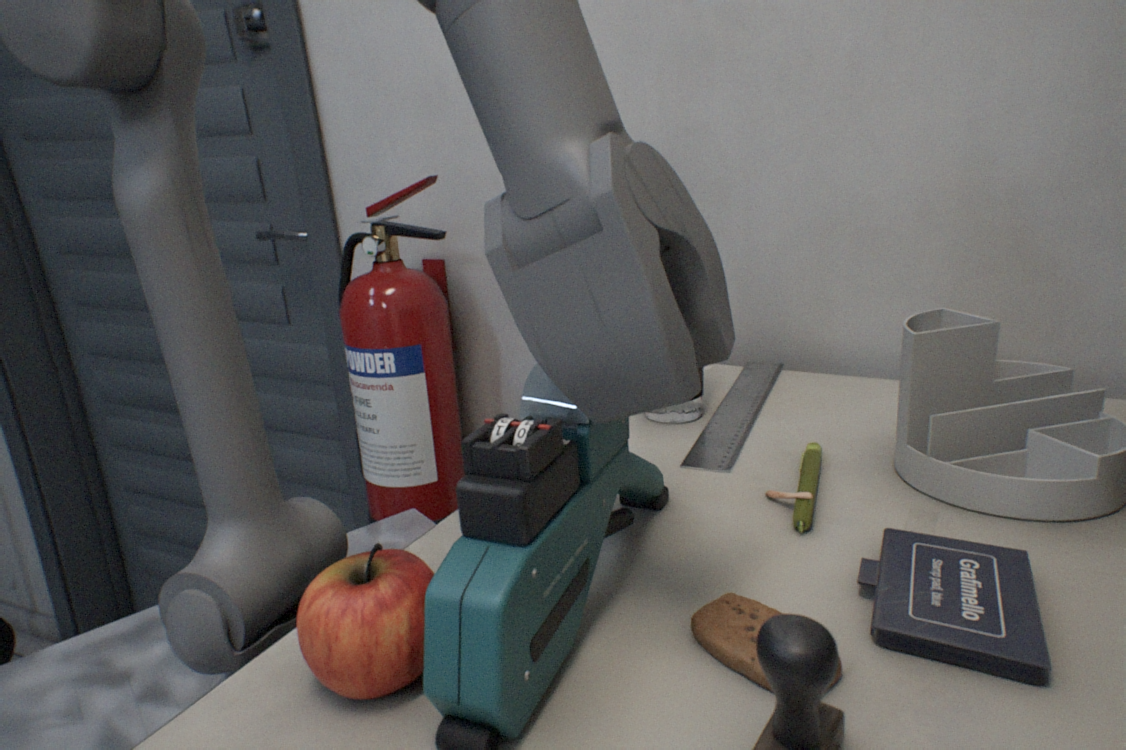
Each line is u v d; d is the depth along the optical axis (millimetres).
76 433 1919
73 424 1913
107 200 1645
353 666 382
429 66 1046
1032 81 740
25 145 1713
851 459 644
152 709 590
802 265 880
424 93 1062
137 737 565
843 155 828
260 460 521
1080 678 398
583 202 345
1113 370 774
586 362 370
